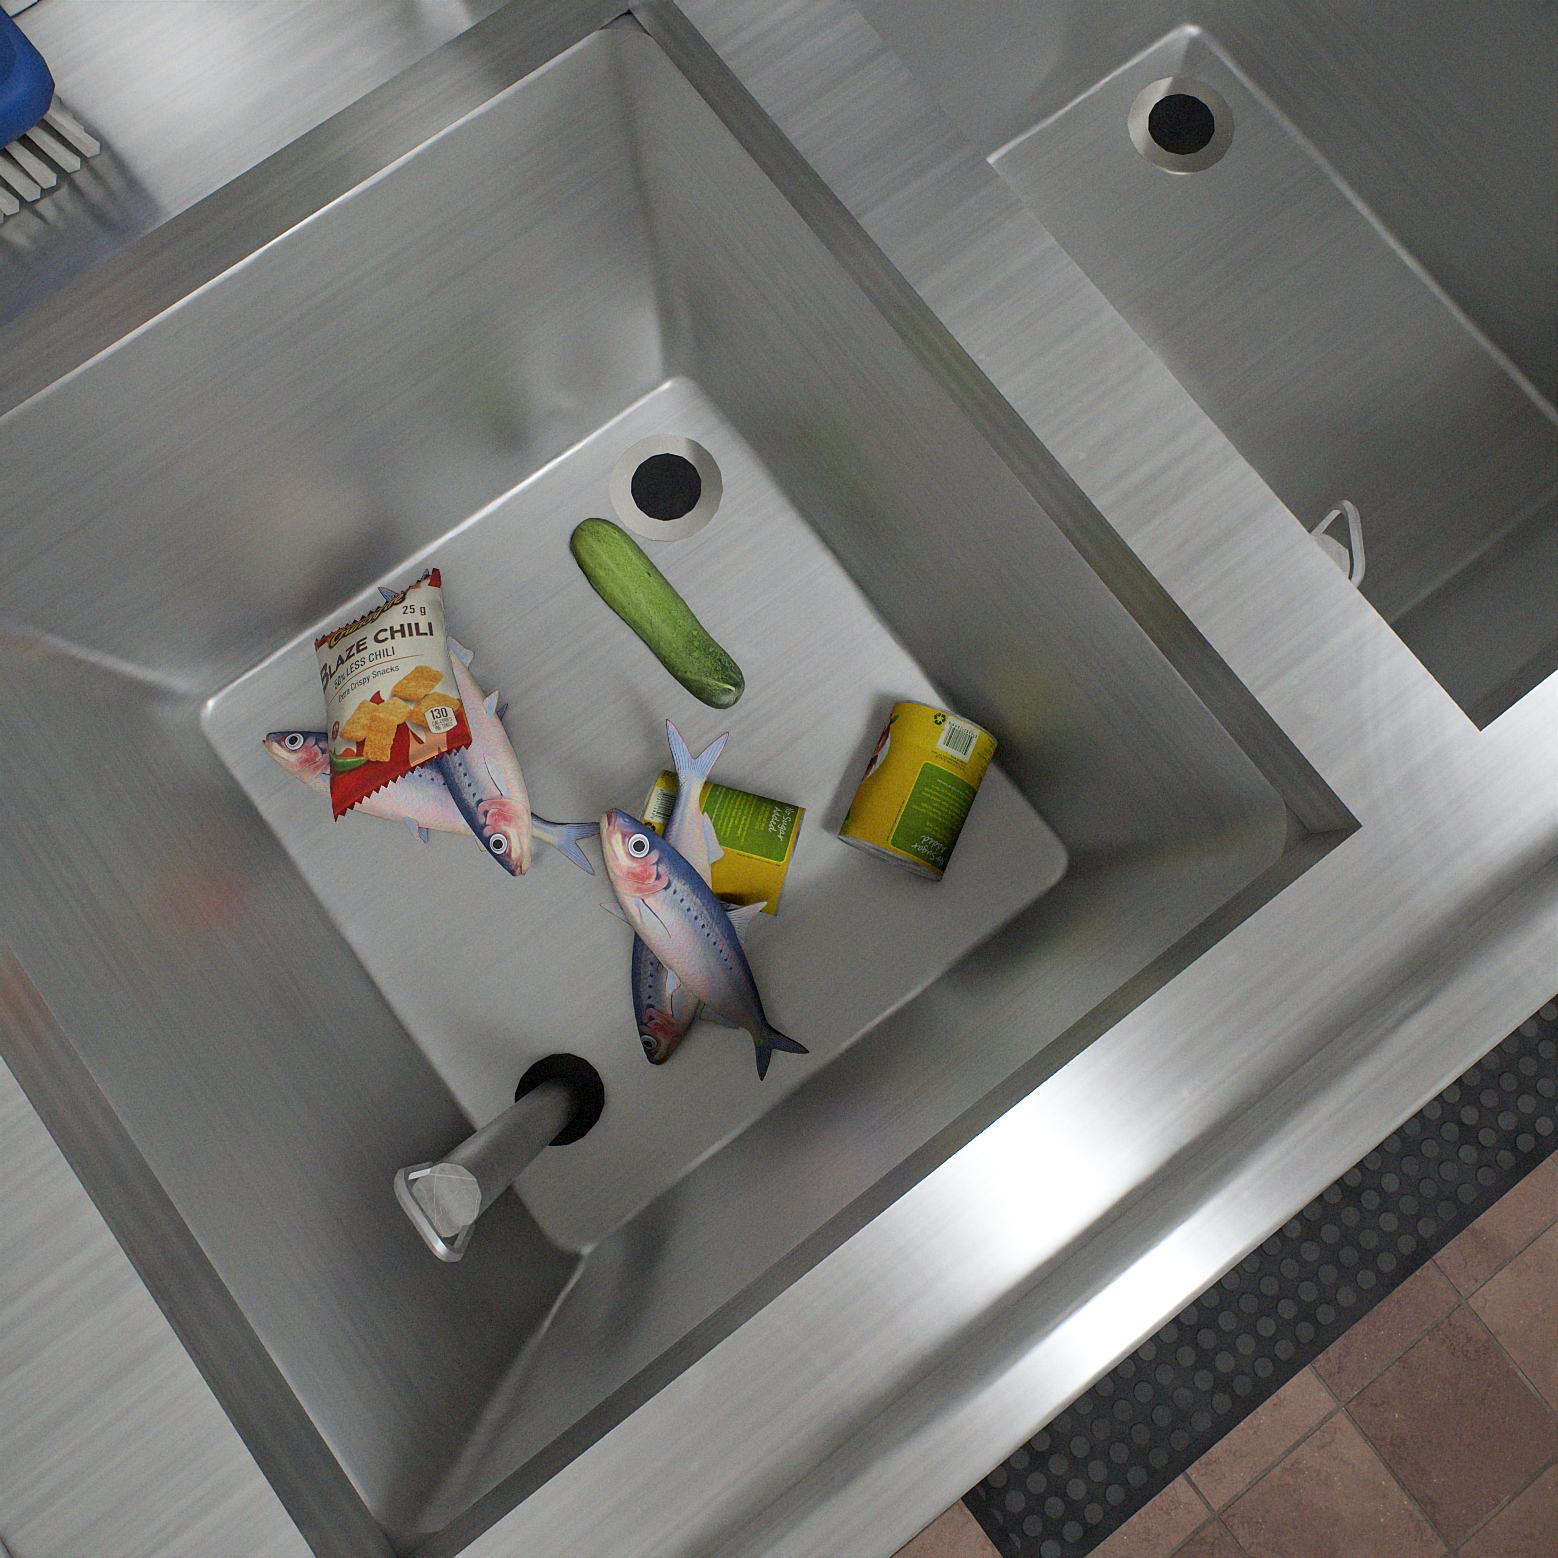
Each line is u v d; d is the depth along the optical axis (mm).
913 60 611
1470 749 368
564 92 465
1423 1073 330
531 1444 378
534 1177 663
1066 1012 407
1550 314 700
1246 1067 351
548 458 729
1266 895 368
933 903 690
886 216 397
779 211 450
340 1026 593
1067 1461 1156
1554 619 437
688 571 723
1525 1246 1199
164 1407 334
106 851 495
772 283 508
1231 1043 353
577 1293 566
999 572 496
